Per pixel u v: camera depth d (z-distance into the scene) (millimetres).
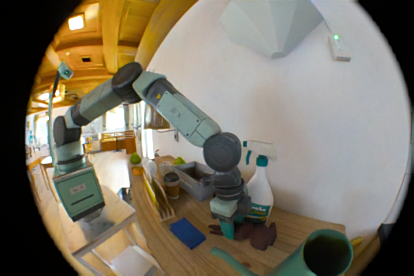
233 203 203
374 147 118
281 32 218
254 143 283
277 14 174
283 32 216
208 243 228
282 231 246
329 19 114
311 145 282
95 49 785
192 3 625
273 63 331
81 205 157
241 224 261
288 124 331
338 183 213
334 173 226
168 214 302
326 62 200
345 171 198
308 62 244
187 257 176
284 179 351
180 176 490
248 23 245
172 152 1010
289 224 267
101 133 3770
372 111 116
